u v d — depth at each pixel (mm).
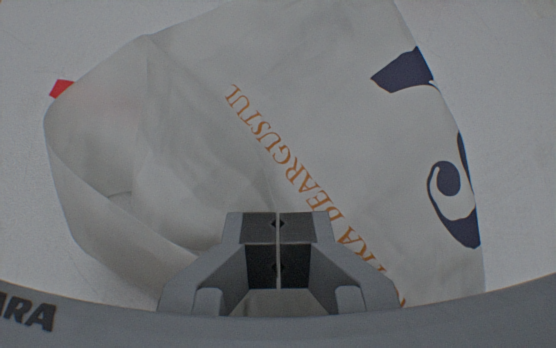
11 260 144
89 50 179
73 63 177
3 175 157
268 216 97
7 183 156
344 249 82
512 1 205
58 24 186
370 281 70
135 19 185
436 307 53
